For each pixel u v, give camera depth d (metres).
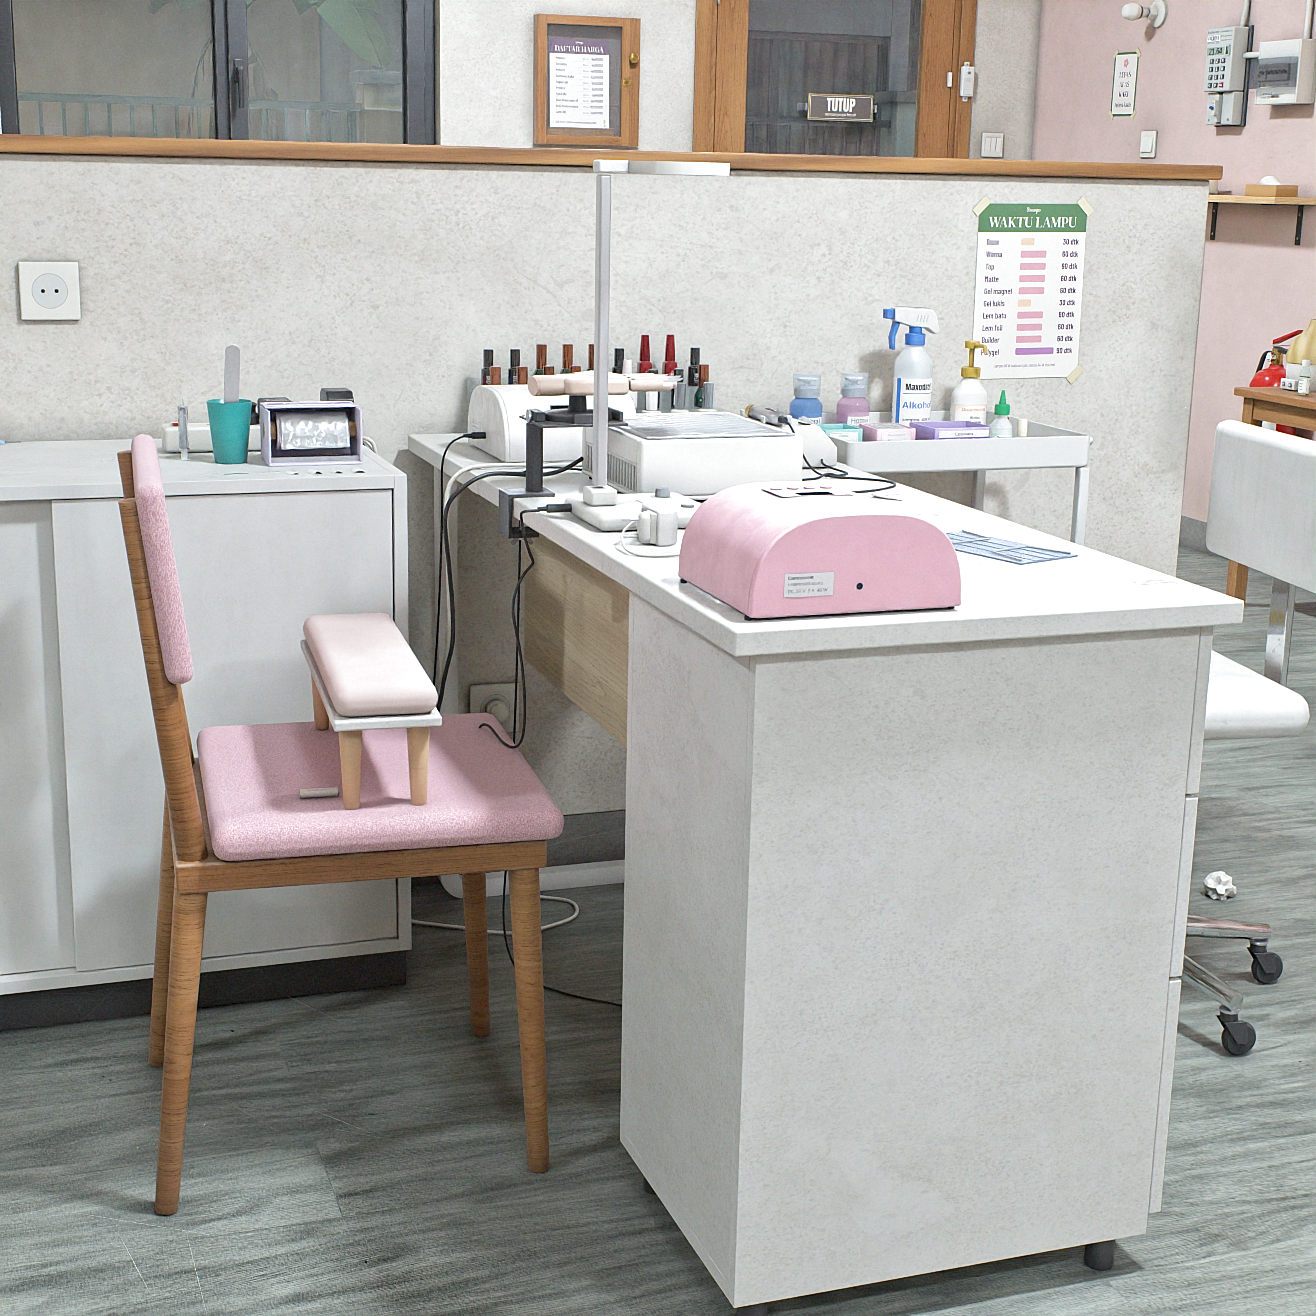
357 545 2.652
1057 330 3.413
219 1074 2.567
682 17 6.715
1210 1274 2.144
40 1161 2.334
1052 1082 2.039
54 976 2.649
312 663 2.391
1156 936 2.039
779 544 1.797
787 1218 1.968
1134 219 3.414
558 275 3.097
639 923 2.189
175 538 2.569
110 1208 2.232
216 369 2.956
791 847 1.870
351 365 3.022
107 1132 2.407
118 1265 2.117
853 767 1.872
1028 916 1.980
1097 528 3.536
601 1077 2.582
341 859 2.174
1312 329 5.378
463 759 2.395
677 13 6.706
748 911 1.870
